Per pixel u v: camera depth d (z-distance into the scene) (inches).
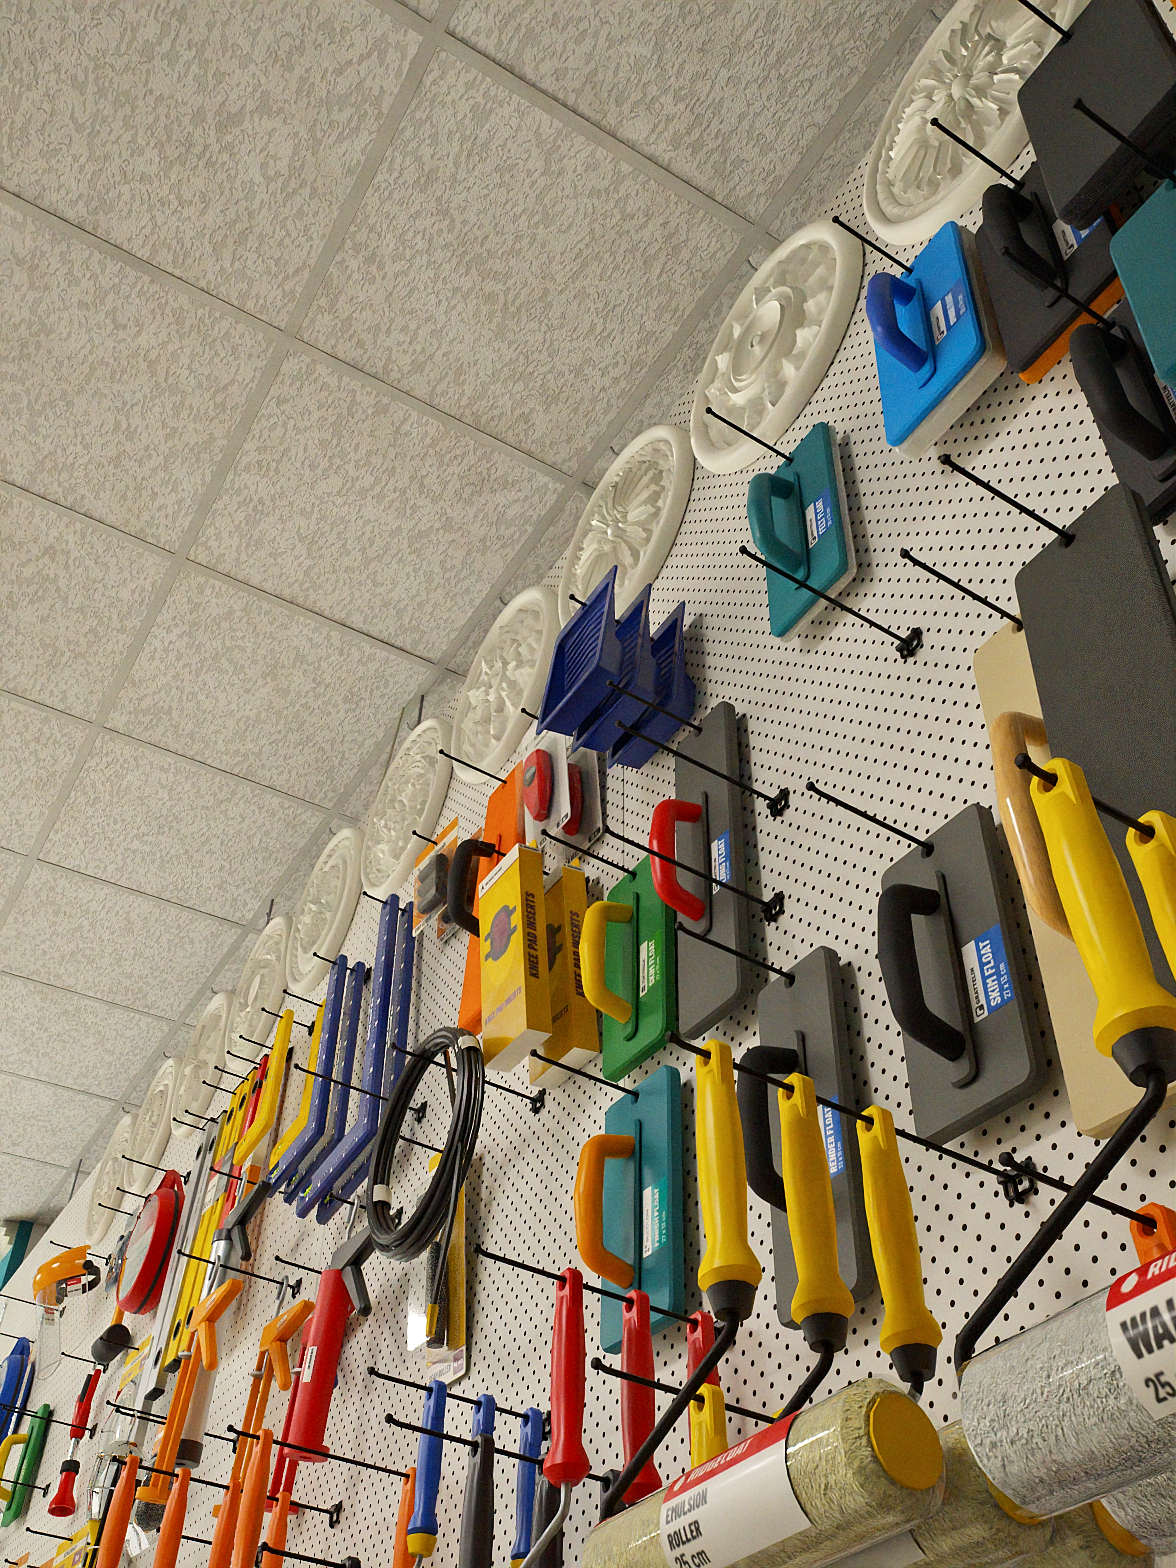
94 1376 127.28
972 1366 23.04
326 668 122.60
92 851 143.04
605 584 72.02
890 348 56.09
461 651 120.83
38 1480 138.33
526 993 65.40
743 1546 27.08
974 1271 40.69
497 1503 59.68
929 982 44.89
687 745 66.70
